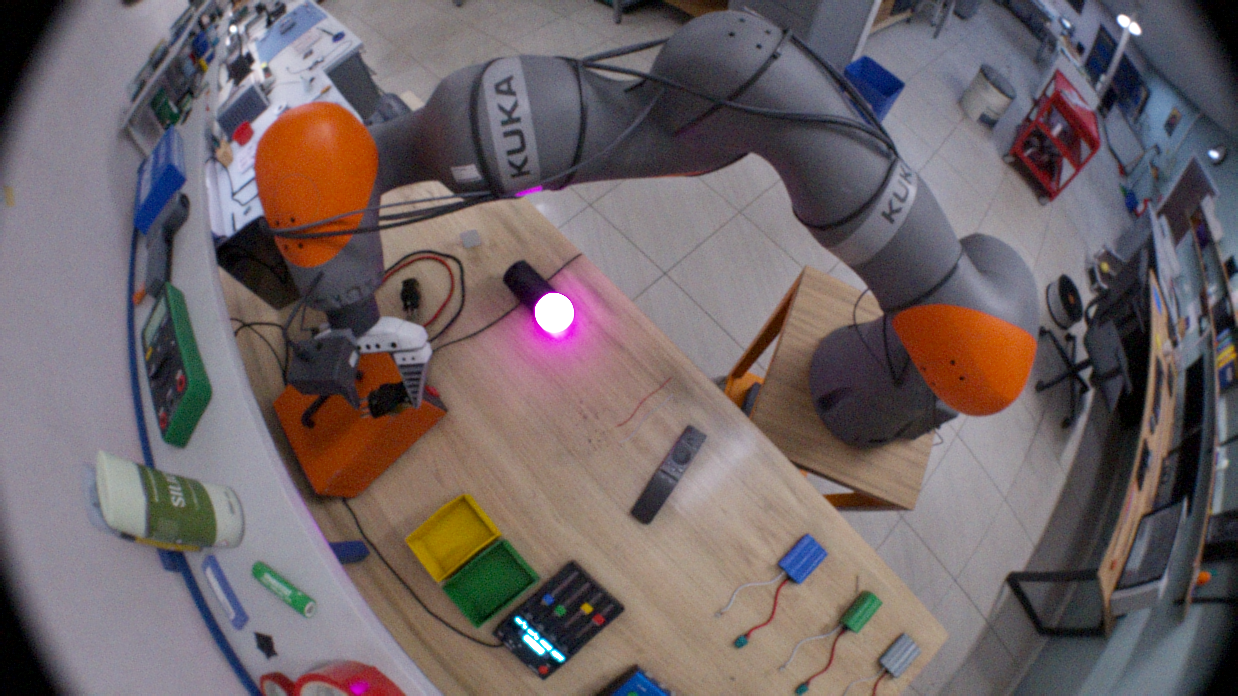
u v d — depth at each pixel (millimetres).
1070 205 2081
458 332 798
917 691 1255
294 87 1159
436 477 719
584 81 343
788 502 706
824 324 844
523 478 721
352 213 336
